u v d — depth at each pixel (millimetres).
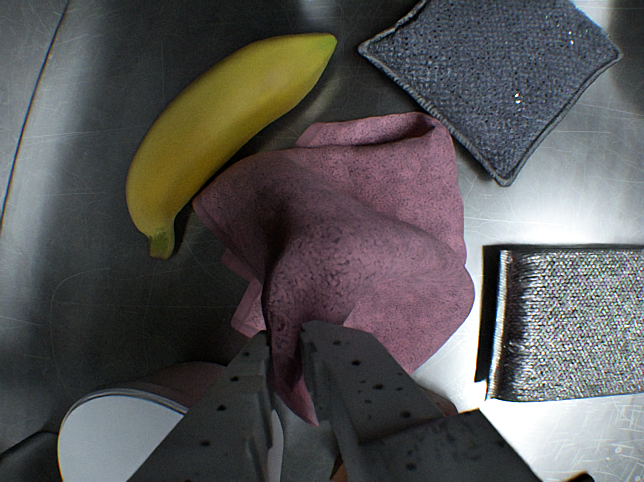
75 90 231
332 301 109
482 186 205
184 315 232
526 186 201
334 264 104
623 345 179
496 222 205
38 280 246
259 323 224
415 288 189
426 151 182
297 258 107
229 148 194
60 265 242
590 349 182
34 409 258
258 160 167
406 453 50
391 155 187
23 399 259
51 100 234
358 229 111
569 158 197
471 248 208
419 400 73
